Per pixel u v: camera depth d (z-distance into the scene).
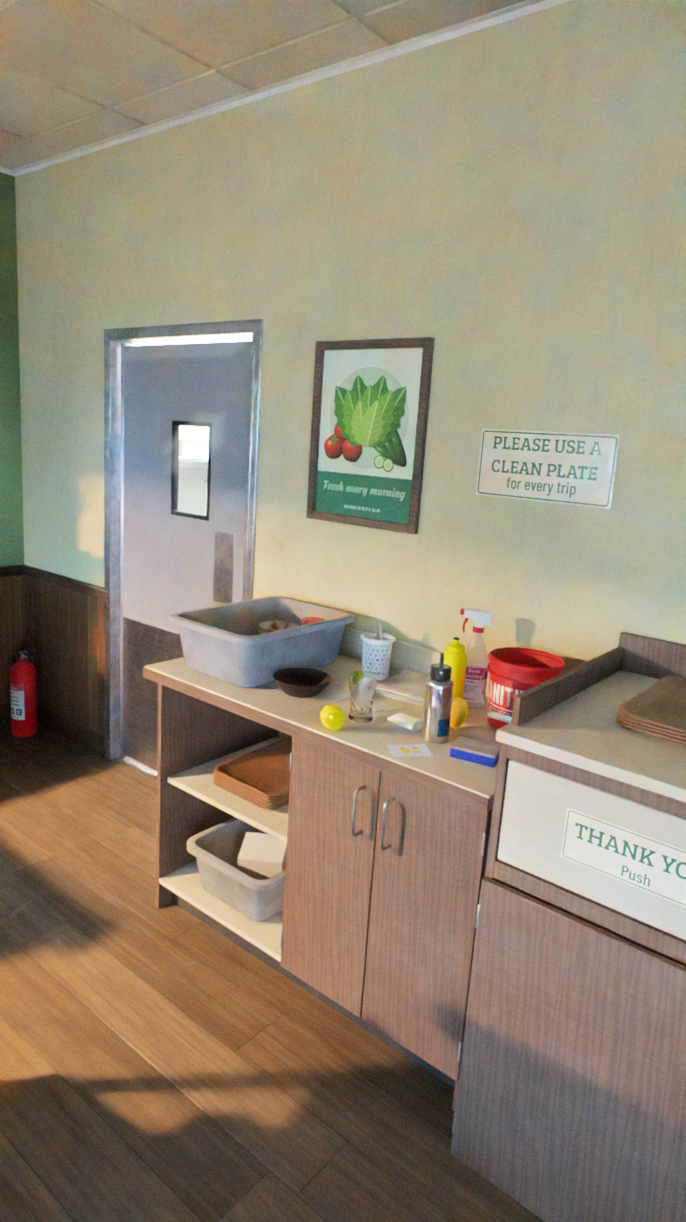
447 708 1.973
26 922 2.566
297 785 2.134
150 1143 1.804
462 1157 1.792
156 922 2.609
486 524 2.348
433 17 2.164
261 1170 1.756
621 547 2.094
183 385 3.215
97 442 3.595
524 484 2.247
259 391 2.875
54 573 3.973
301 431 2.779
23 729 4.044
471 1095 1.753
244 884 2.381
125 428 3.506
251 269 2.837
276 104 2.666
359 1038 2.161
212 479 3.173
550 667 2.170
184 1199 1.678
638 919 1.468
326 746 1.998
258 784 2.485
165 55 2.484
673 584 2.019
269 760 2.673
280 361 2.802
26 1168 1.724
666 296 1.943
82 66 2.599
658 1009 1.443
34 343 3.834
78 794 3.470
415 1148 1.835
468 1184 1.754
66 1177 1.710
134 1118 1.866
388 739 1.993
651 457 2.014
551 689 1.733
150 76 2.641
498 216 2.201
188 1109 1.901
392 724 2.100
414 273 2.400
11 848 3.001
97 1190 1.685
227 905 2.534
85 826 3.199
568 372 2.127
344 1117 1.906
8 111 3.021
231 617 2.629
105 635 3.732
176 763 2.625
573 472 2.148
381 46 2.340
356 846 2.020
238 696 2.244
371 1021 2.065
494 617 2.370
